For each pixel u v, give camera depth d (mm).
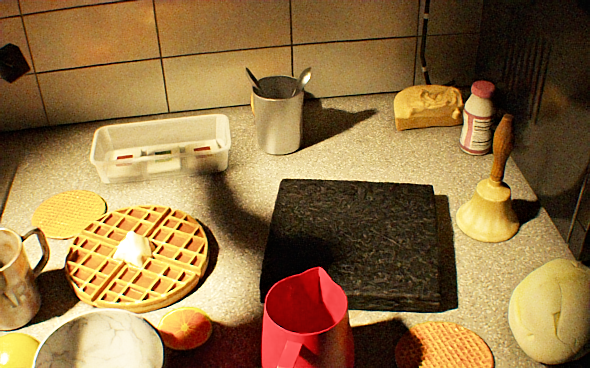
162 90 1031
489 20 926
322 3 976
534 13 780
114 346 659
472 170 915
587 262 761
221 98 1054
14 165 956
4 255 729
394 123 1016
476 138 924
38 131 1037
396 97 1001
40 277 773
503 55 894
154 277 752
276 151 951
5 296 672
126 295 732
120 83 1013
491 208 788
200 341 656
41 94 1008
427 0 933
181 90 1036
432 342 674
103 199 891
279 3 968
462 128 944
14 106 1010
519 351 663
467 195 872
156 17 956
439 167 923
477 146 929
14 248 719
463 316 707
